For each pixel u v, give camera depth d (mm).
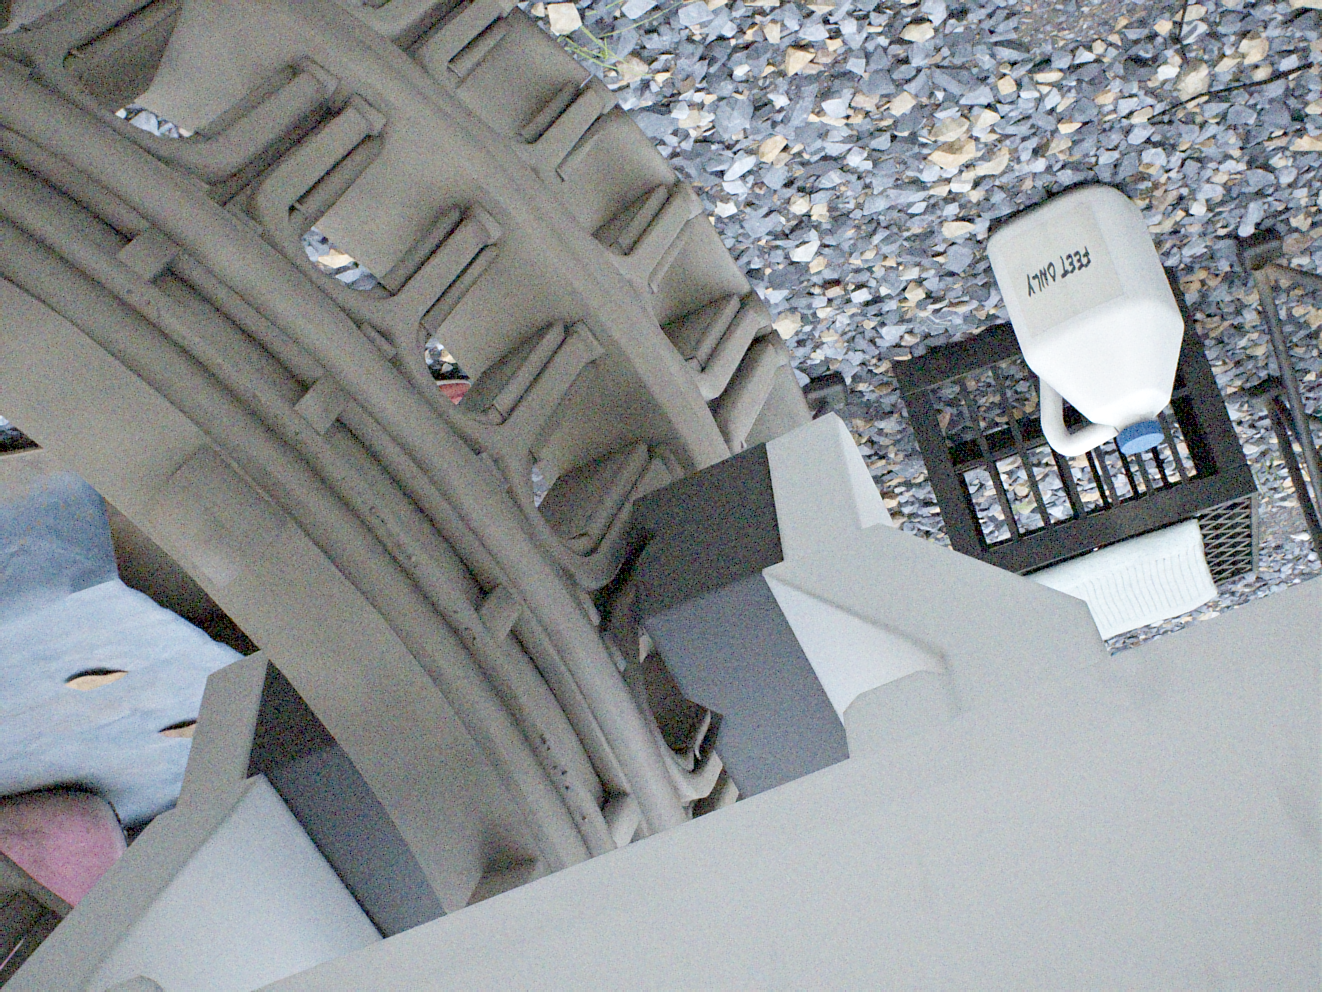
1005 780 92
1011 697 98
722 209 2051
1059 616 112
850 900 90
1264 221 2422
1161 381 2173
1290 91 2150
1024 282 2196
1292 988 77
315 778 136
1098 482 2738
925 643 115
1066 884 86
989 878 88
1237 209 2373
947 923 87
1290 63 2078
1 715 2329
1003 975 83
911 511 2998
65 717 2394
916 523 3053
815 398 2468
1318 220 2453
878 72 1906
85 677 2282
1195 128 2155
